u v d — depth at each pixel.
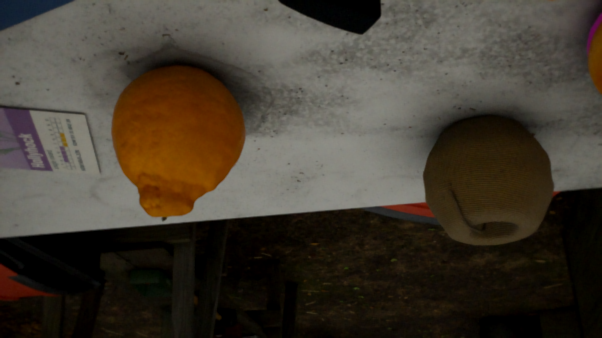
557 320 3.443
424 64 0.351
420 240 2.597
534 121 0.402
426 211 1.102
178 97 0.321
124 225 0.558
